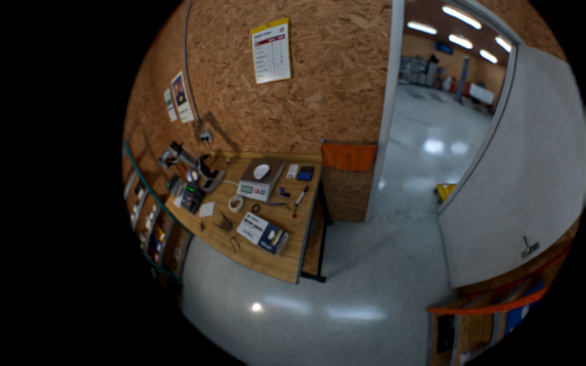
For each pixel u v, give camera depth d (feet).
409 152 8.410
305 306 2.471
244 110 2.313
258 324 1.418
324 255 3.939
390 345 1.372
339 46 1.693
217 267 2.500
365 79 2.029
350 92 2.176
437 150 8.725
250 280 2.684
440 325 1.492
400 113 13.348
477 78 24.997
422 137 9.927
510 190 1.813
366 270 3.596
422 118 12.842
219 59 1.494
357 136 2.717
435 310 1.899
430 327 1.583
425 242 4.245
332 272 3.502
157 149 1.664
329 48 1.711
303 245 1.745
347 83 2.079
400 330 1.820
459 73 26.712
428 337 1.335
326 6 1.244
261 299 2.268
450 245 3.652
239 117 2.407
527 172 1.370
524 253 0.850
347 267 3.666
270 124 2.553
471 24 7.200
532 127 1.207
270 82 2.007
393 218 5.109
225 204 1.986
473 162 3.441
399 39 1.547
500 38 5.961
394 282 3.227
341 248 4.177
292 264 1.463
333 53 1.764
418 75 27.757
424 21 12.324
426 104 16.956
